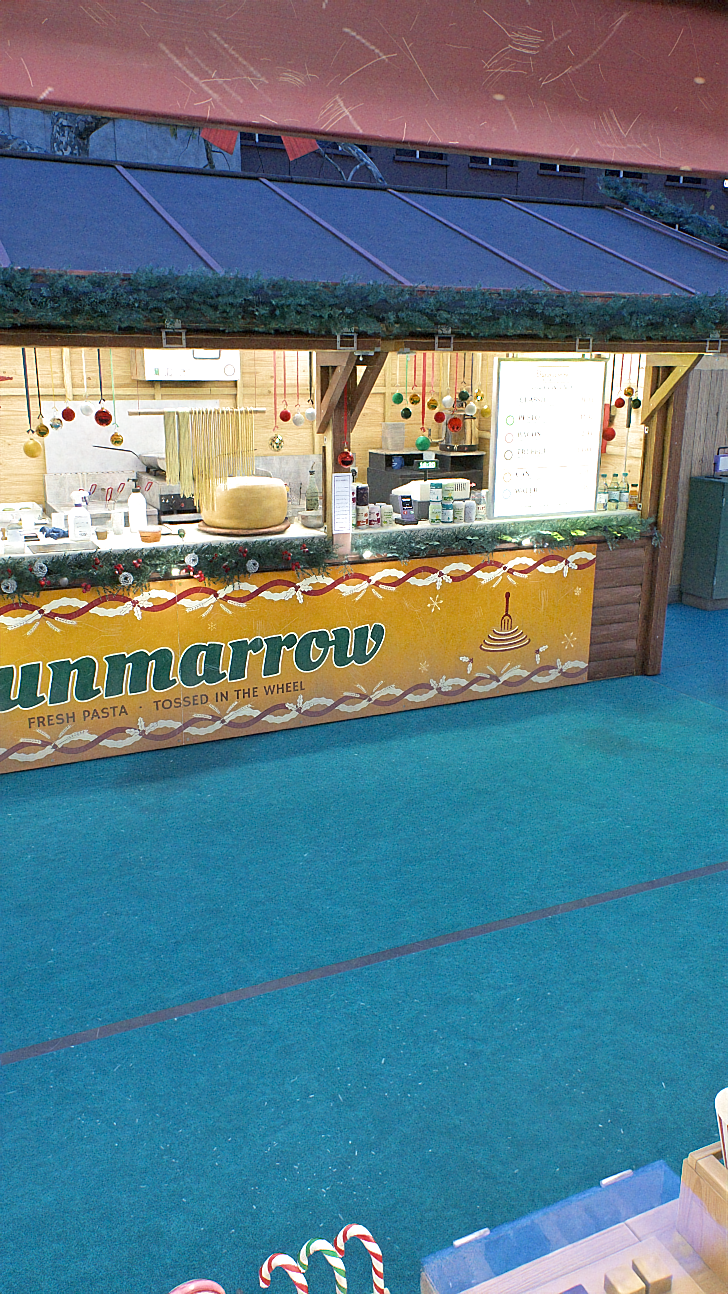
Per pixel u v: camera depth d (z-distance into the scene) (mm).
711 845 3898
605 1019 2862
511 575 5433
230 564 4676
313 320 3709
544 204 5900
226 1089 2581
